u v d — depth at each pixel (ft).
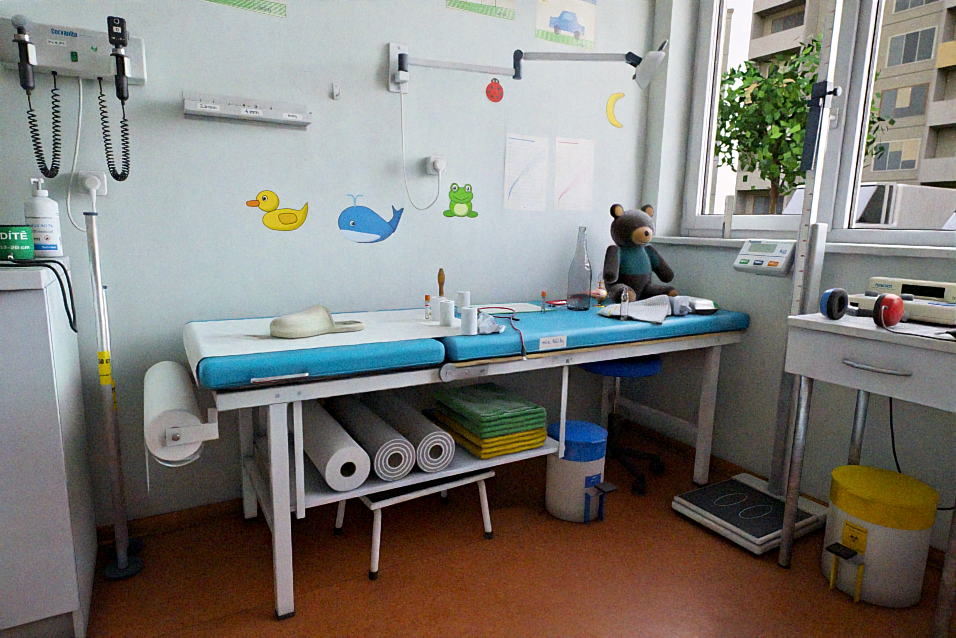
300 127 6.098
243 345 4.645
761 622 4.809
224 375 4.112
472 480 5.728
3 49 4.604
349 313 6.364
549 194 7.874
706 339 6.853
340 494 4.905
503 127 7.346
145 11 5.271
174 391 4.599
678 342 6.609
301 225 6.278
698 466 7.278
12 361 3.848
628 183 8.565
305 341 4.862
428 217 7.022
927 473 5.727
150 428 4.104
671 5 8.031
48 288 3.996
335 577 5.284
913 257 5.706
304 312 5.066
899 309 4.631
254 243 6.065
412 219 6.921
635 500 6.906
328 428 5.330
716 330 6.814
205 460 6.168
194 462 6.115
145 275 5.609
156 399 4.473
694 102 8.345
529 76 7.417
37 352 3.909
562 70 7.657
